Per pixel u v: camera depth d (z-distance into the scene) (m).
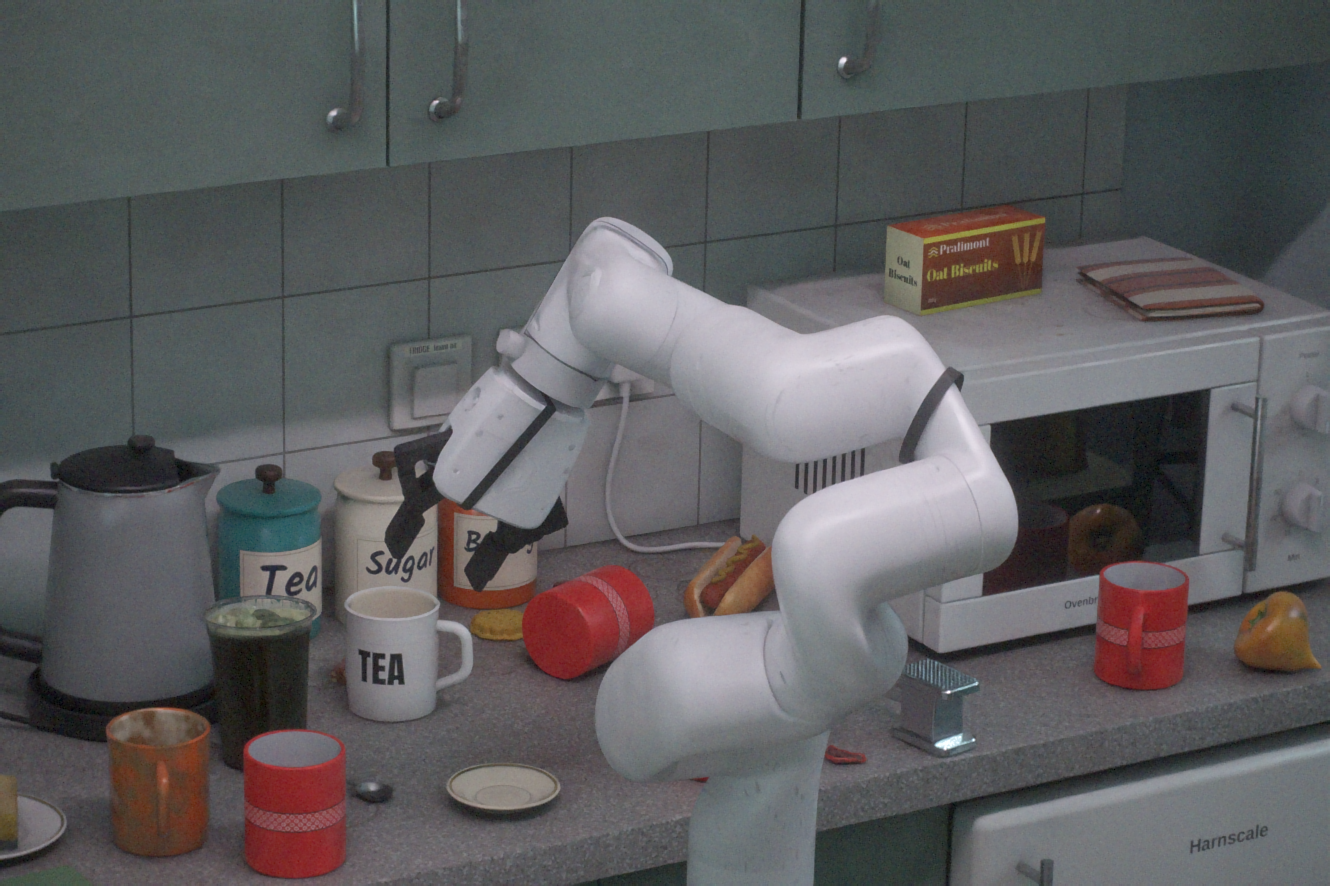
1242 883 3.516
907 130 3.850
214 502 3.576
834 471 3.613
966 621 3.502
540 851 3.113
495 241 3.648
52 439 3.475
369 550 3.530
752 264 3.802
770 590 3.648
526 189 3.649
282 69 3.125
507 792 3.200
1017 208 3.701
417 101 3.196
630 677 2.755
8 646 3.329
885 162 3.847
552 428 2.953
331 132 3.164
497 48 3.219
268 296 3.544
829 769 3.277
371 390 3.627
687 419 3.815
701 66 3.324
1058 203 3.970
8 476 3.463
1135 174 4.020
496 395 2.932
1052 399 3.480
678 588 3.685
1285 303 3.685
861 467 3.570
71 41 3.026
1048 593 3.541
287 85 3.132
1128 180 4.018
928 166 3.875
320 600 3.539
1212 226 4.092
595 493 3.785
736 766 2.824
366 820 3.153
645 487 3.813
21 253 3.409
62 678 3.305
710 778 2.892
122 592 3.271
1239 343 3.572
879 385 2.622
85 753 3.270
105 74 3.049
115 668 3.284
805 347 2.624
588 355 2.920
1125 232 3.919
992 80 3.483
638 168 3.705
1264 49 3.630
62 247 3.427
